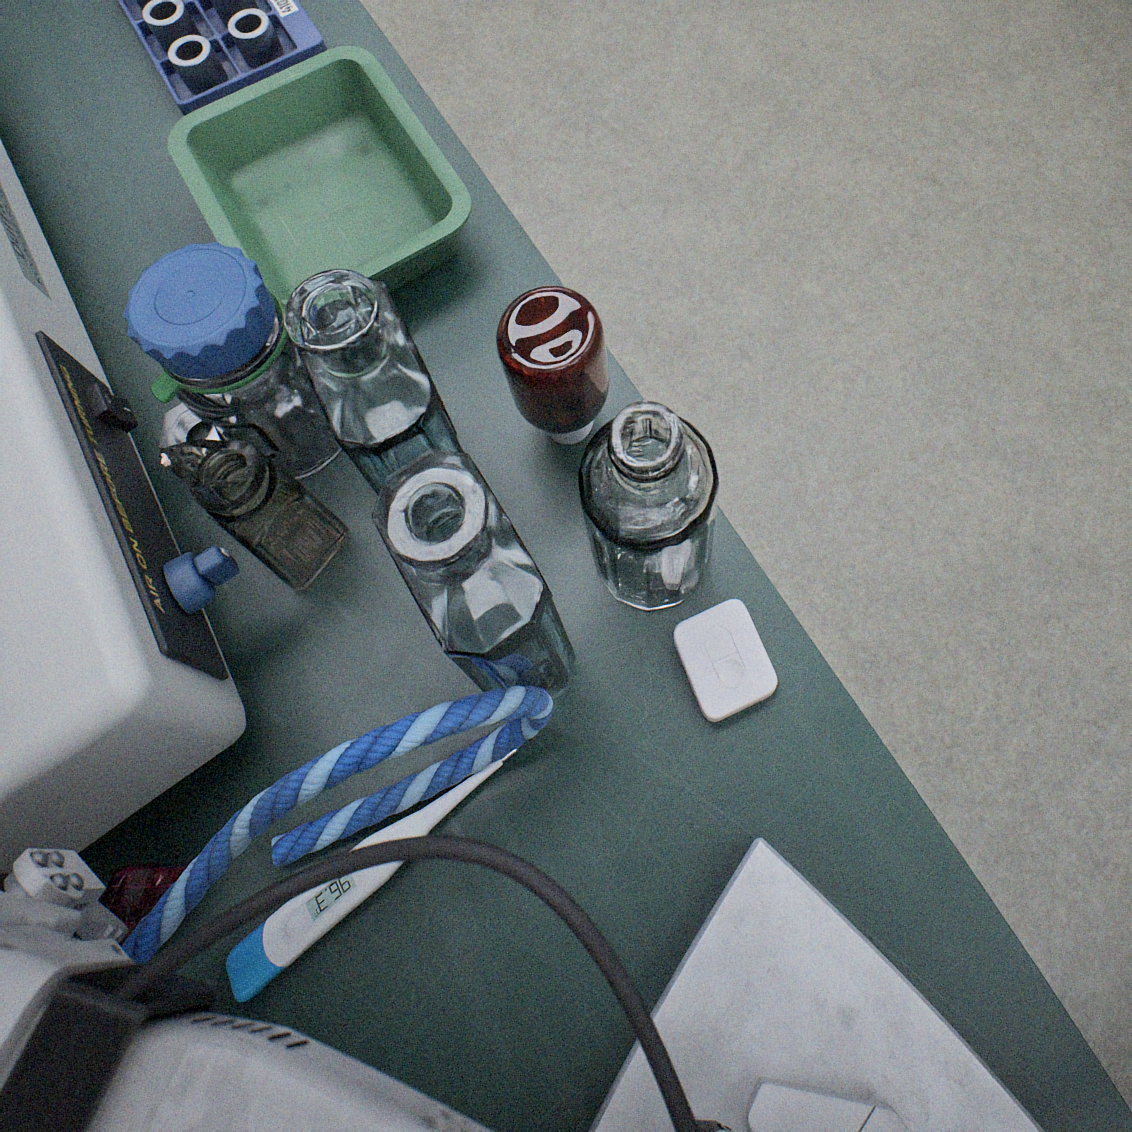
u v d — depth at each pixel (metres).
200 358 0.426
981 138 1.612
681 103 1.655
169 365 0.436
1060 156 1.593
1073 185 1.565
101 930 0.382
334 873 0.243
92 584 0.391
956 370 1.410
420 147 0.590
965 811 1.144
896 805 0.463
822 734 0.478
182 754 0.430
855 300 1.466
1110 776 1.162
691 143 1.614
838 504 1.316
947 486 1.327
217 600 0.511
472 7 1.767
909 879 0.450
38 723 0.367
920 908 0.445
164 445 0.534
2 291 0.464
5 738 0.365
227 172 0.631
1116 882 1.115
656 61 1.702
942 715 1.192
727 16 1.752
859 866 0.452
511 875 0.245
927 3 1.761
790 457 1.348
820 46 1.714
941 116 1.636
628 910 0.445
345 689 0.490
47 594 0.388
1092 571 1.273
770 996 0.416
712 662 0.482
